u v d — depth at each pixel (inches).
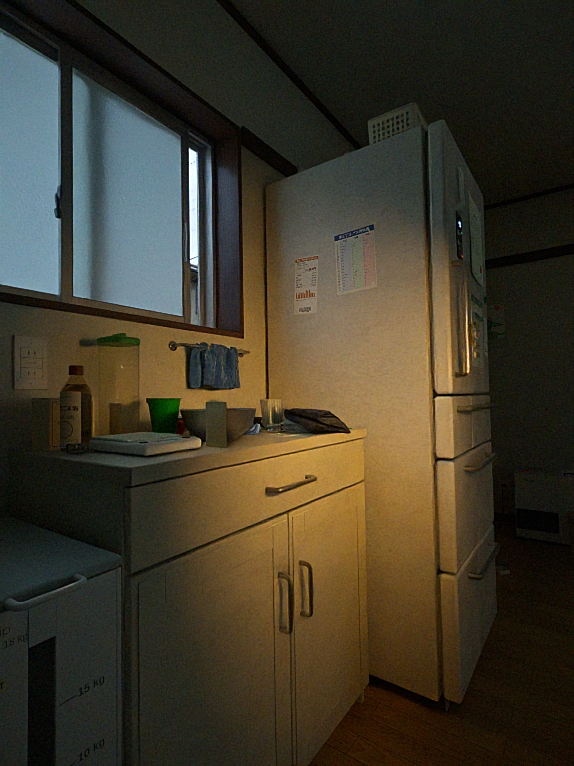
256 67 65.32
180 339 51.16
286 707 37.25
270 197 64.12
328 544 44.39
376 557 53.17
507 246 122.95
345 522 47.64
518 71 73.49
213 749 30.20
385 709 50.22
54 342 38.95
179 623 28.08
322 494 43.73
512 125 88.27
